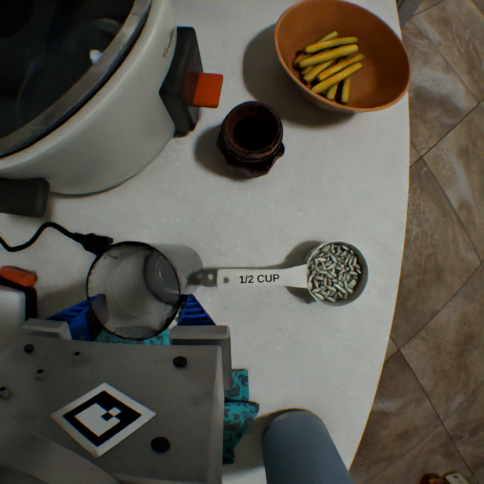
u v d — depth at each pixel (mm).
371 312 350
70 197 348
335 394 350
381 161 351
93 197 348
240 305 349
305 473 221
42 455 59
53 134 180
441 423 1268
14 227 347
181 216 349
